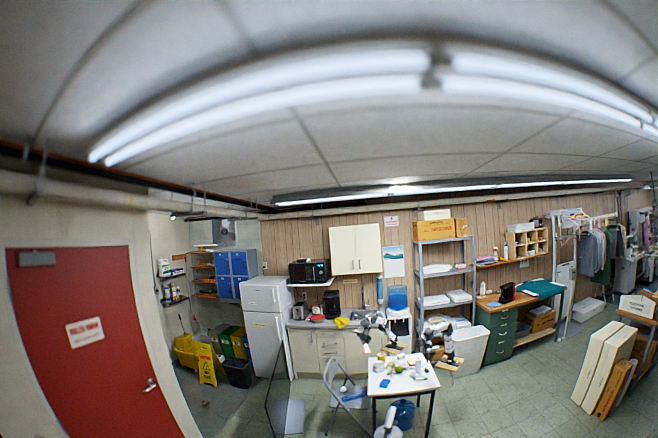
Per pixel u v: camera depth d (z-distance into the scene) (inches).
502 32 12.54
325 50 15.57
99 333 28.52
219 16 11.32
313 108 28.26
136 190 47.96
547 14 8.30
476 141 41.55
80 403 14.21
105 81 12.30
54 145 16.15
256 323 101.65
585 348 57.66
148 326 45.03
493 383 70.56
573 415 27.82
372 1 11.80
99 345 27.29
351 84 18.52
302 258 117.13
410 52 15.76
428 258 117.94
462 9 11.30
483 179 80.89
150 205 44.85
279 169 55.49
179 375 89.30
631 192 90.28
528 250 104.37
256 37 14.56
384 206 112.91
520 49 13.43
